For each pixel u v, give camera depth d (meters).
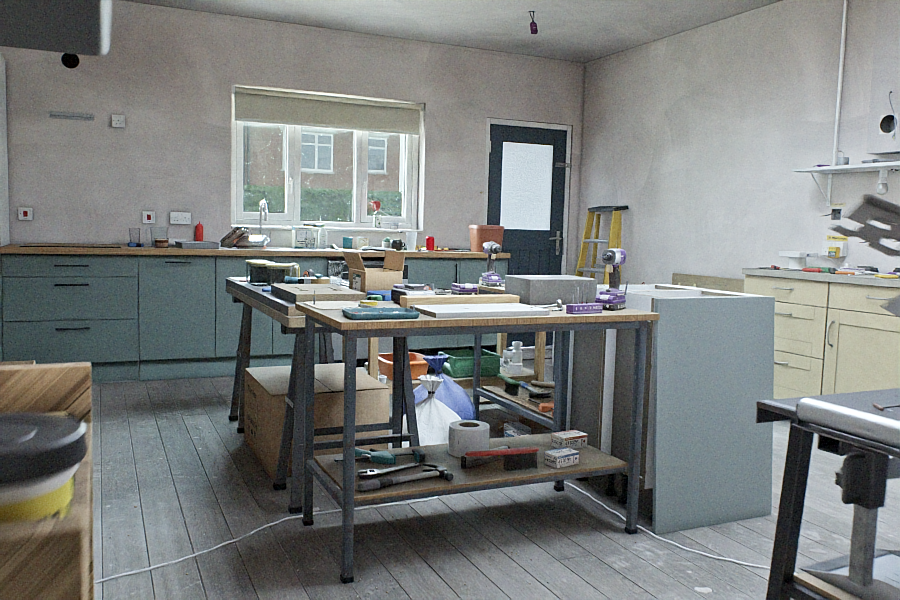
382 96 6.333
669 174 6.070
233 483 3.263
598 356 3.219
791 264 4.770
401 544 2.685
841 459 3.862
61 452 0.339
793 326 4.418
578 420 3.359
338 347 5.653
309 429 2.794
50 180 5.398
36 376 0.645
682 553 2.674
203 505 3.001
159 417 4.313
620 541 2.763
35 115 5.323
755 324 2.997
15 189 5.315
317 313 2.505
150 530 2.746
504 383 4.479
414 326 2.361
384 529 2.813
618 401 3.098
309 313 2.601
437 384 3.565
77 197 5.478
